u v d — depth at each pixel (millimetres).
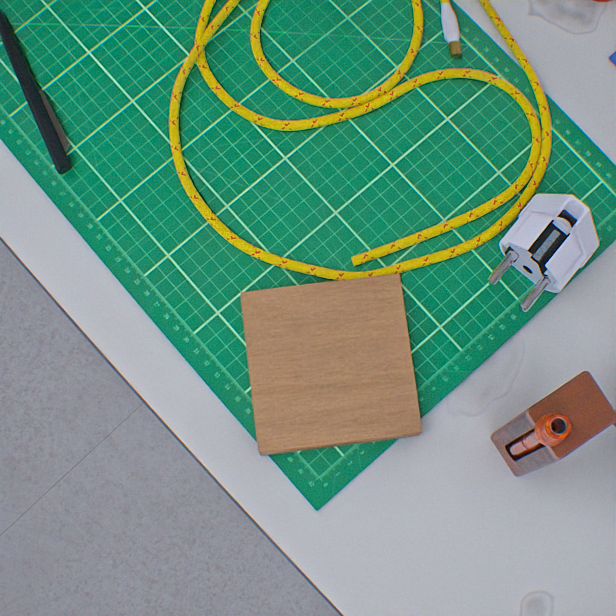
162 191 722
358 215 719
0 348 1516
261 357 681
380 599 671
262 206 720
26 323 1524
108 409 1499
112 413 1498
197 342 701
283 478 687
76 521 1467
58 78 739
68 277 713
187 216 719
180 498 1475
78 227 717
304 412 674
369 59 742
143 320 707
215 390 695
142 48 744
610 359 703
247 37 745
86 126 732
